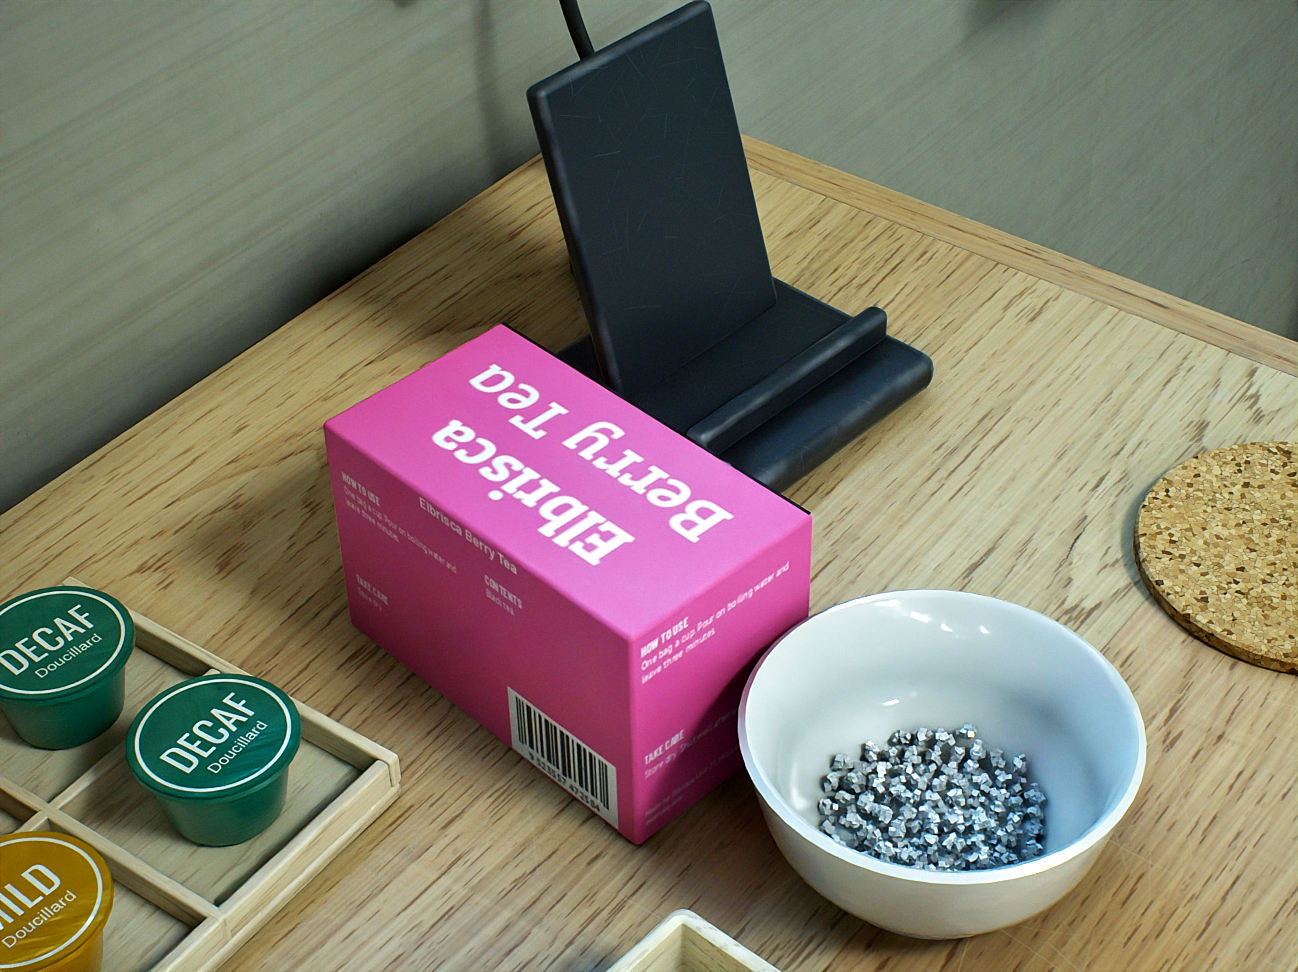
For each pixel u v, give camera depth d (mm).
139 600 660
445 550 584
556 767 595
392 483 588
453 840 587
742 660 577
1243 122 1516
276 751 567
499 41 821
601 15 867
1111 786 553
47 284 686
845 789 590
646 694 551
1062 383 732
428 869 579
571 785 594
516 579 563
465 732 616
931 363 720
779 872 576
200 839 575
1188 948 556
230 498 695
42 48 649
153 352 736
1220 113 1473
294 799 591
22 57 644
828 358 702
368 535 613
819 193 823
